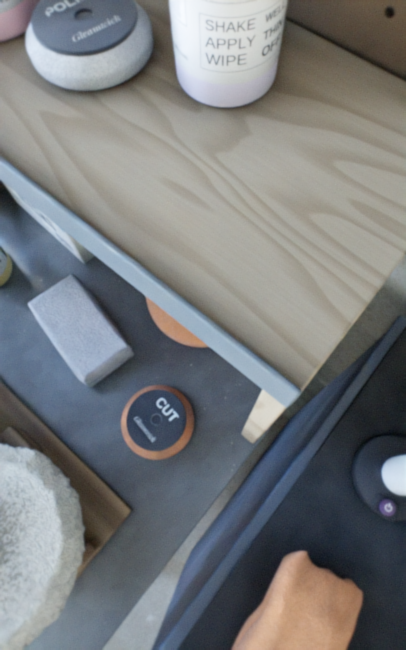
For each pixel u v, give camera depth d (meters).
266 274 0.225
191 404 0.497
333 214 0.238
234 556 0.399
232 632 0.374
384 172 0.249
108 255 0.236
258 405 0.305
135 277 0.232
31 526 0.320
